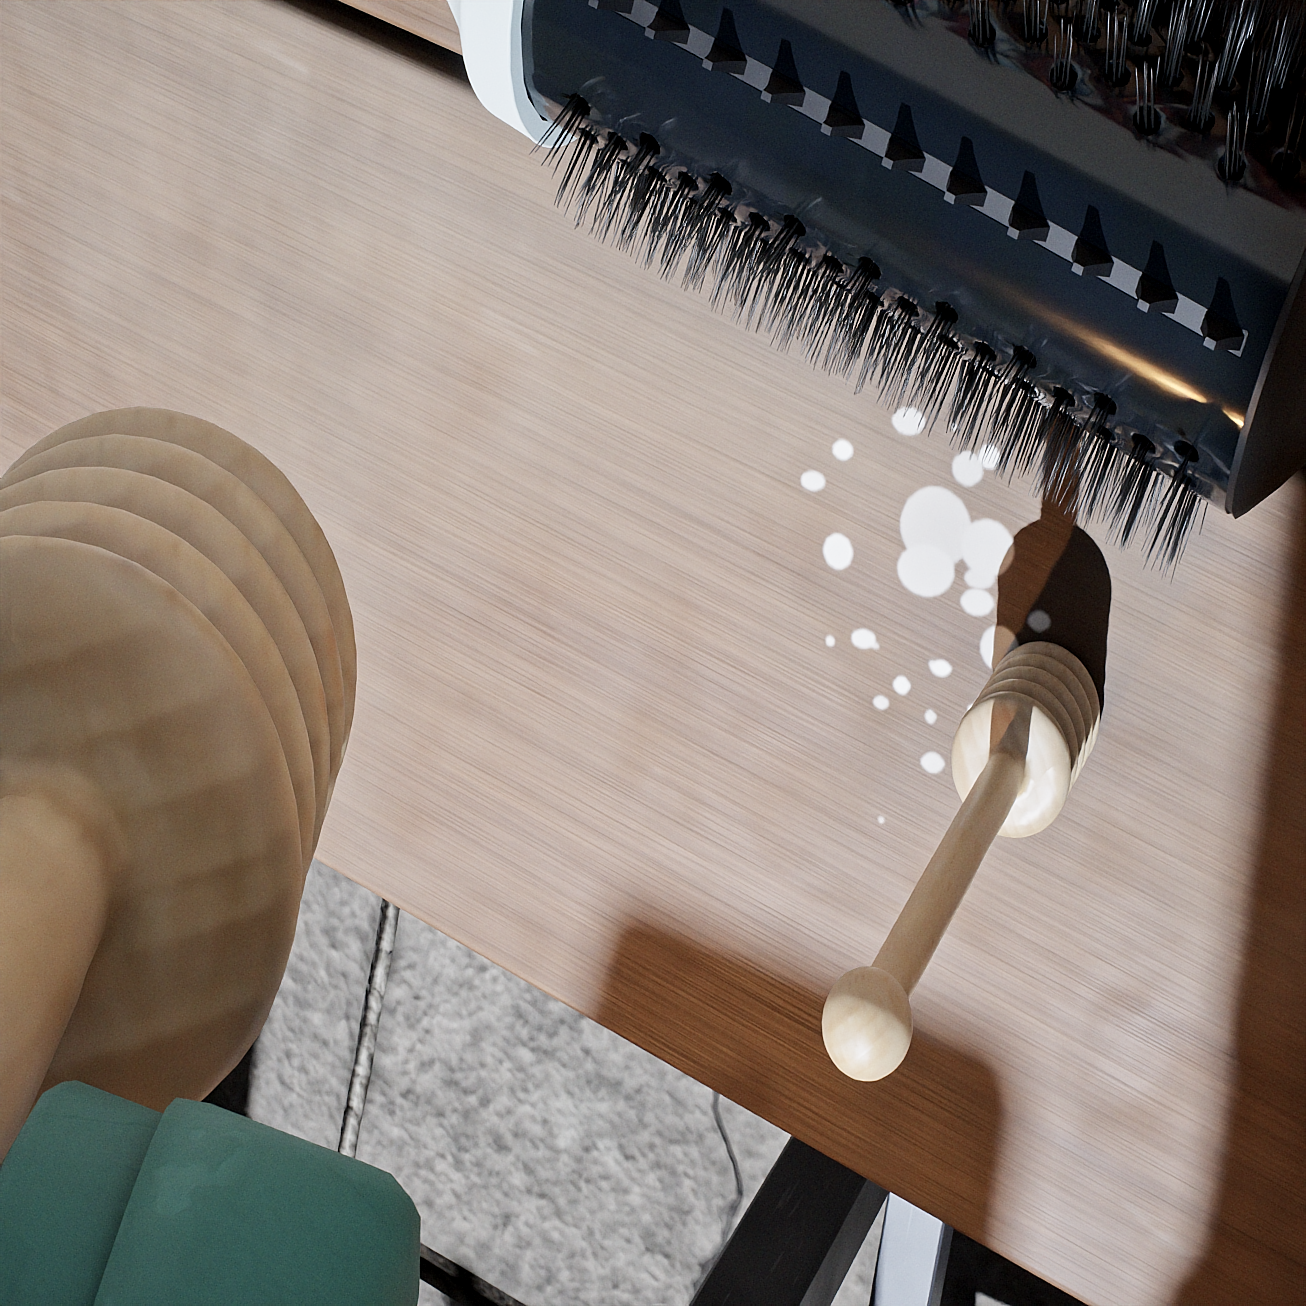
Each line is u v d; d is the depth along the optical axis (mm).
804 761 420
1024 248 314
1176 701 388
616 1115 1370
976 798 357
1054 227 312
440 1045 1409
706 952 439
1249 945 394
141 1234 54
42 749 86
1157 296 304
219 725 86
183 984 88
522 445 427
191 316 450
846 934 425
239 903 88
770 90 321
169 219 446
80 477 97
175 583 91
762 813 426
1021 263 315
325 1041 1448
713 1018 442
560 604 432
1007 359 327
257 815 87
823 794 420
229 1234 54
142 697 86
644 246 407
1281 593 376
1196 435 312
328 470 446
